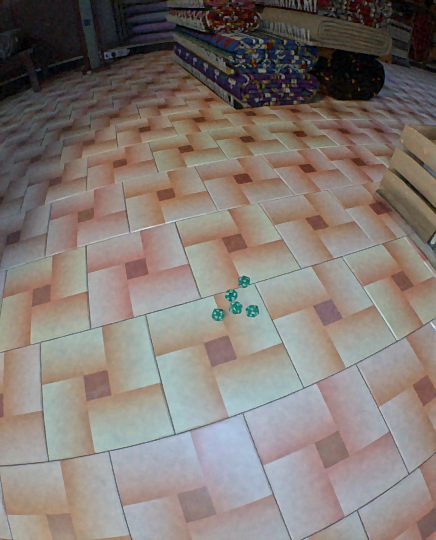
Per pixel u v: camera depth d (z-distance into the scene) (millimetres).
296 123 896
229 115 926
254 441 336
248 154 750
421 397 351
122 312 455
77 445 324
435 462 285
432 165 483
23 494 269
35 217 609
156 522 269
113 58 1763
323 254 528
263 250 534
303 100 1014
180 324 443
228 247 539
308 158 746
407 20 1882
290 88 945
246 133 833
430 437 311
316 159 744
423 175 516
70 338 424
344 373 387
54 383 377
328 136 846
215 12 813
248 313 437
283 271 504
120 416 353
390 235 563
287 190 650
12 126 1031
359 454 313
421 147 495
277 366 399
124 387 379
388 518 249
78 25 1226
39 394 364
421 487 267
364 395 364
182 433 344
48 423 339
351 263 515
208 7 817
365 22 718
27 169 756
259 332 433
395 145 846
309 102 1047
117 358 406
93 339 424
